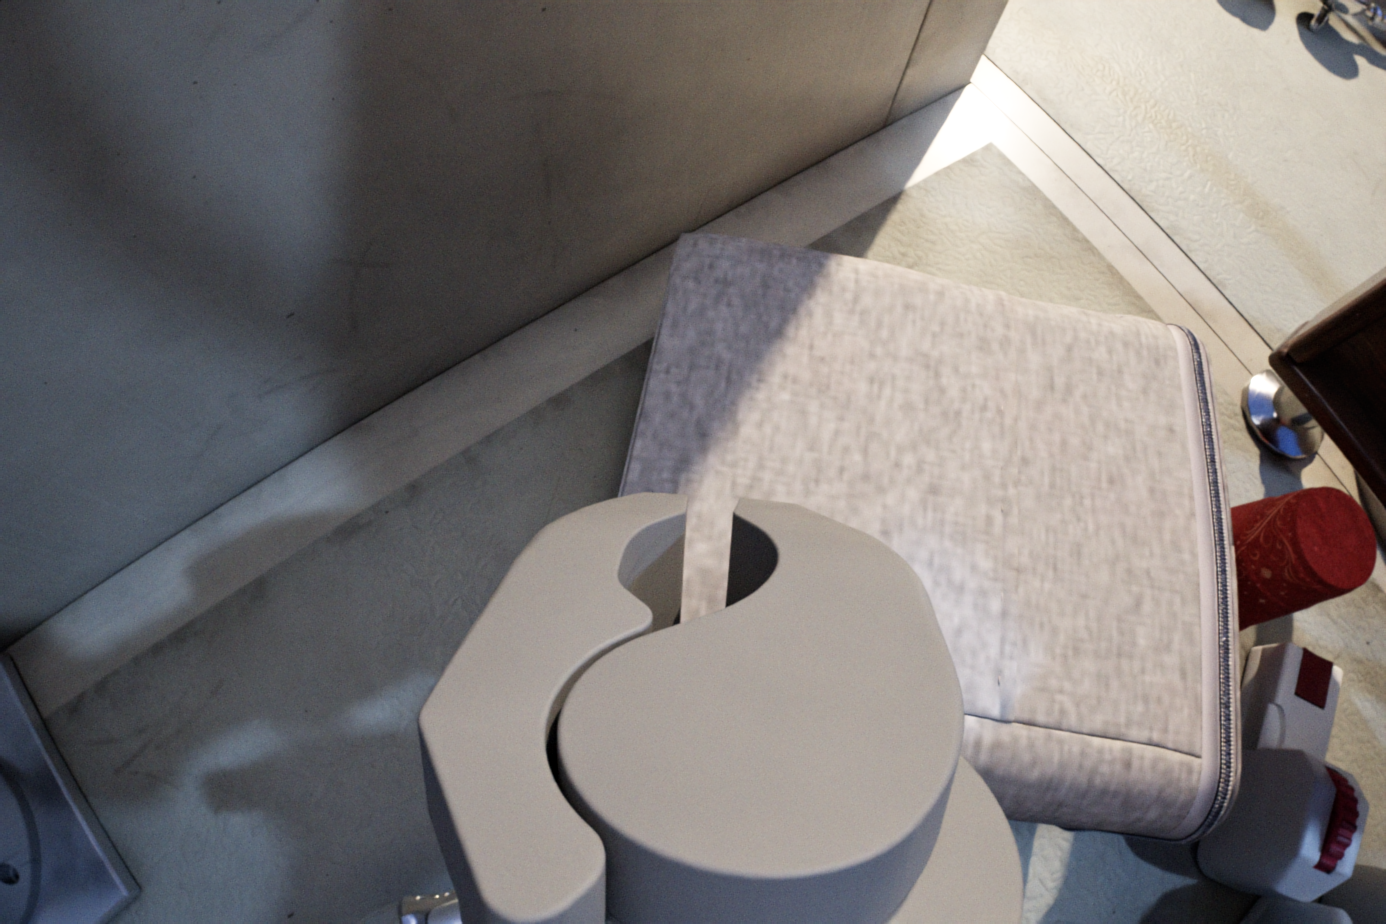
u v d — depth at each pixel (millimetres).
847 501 256
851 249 456
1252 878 307
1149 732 235
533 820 64
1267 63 552
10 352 223
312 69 219
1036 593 250
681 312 281
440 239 324
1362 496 424
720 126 382
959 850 79
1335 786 297
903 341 283
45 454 270
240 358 304
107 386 266
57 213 198
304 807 334
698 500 253
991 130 498
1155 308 458
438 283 349
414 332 368
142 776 332
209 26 186
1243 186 500
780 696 84
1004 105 507
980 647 241
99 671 348
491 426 405
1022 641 243
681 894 62
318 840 330
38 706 339
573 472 398
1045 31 537
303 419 369
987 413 273
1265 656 369
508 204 333
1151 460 273
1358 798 295
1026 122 504
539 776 69
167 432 310
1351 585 287
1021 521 259
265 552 374
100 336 246
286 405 351
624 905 66
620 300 435
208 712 345
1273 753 331
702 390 269
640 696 82
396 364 381
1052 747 231
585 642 92
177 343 274
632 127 340
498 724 76
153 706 344
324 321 320
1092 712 236
